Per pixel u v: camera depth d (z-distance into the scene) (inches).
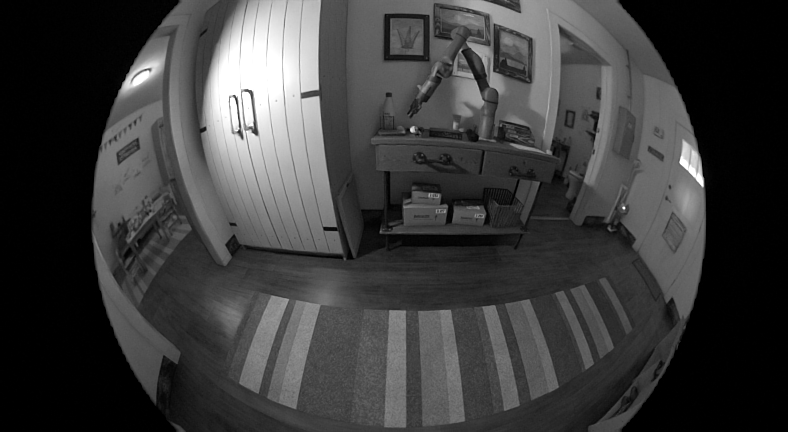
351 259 53.04
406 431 18.01
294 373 25.30
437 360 30.08
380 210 64.37
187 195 30.00
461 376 26.72
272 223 44.85
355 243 54.87
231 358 23.07
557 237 60.28
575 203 67.79
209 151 31.97
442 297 42.97
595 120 69.75
